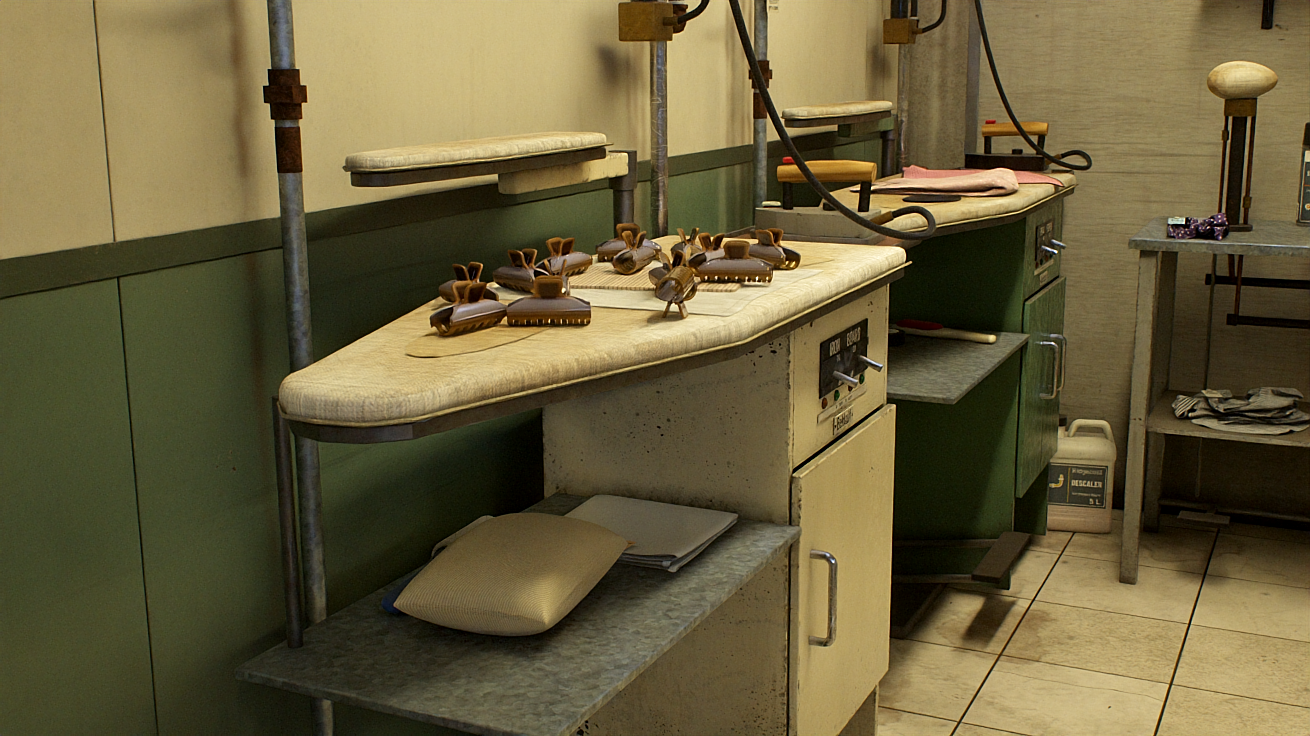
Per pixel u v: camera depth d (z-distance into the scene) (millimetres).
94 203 1410
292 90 1552
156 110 1472
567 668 1404
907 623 3007
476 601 1449
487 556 1482
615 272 1851
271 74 1555
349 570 1831
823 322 1887
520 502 2206
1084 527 3640
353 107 1760
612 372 1406
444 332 1460
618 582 1632
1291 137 3494
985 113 3804
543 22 2147
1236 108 3176
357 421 1222
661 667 1954
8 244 1324
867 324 2055
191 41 1508
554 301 1500
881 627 2206
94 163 1406
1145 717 2638
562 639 1474
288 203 1584
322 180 1718
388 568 1907
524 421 2196
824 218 2264
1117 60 3634
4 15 1299
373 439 1230
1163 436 3589
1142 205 3675
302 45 1666
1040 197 2975
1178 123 3600
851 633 2065
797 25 3102
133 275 1463
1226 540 3586
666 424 1878
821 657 1948
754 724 1907
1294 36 3449
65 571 1416
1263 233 3187
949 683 2786
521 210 2136
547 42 2163
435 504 1995
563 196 2246
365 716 1889
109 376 1446
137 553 1500
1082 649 2939
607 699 1354
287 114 1561
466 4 1960
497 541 1509
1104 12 3626
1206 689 2751
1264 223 3371
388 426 1232
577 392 1386
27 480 1365
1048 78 3716
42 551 1389
